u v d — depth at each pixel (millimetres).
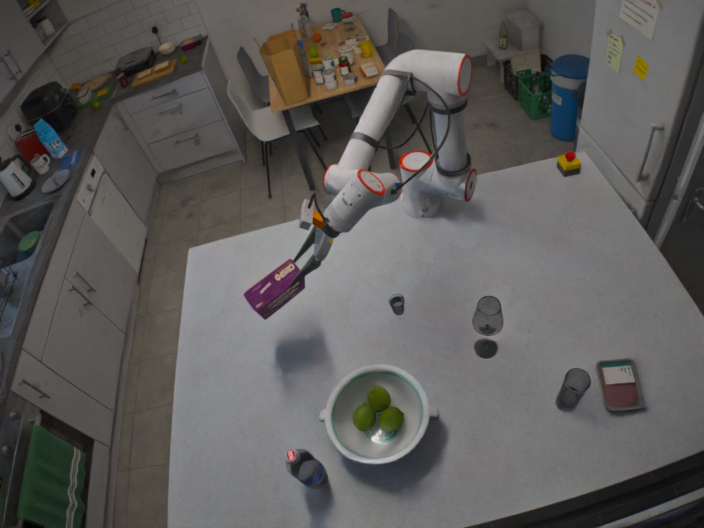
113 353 2368
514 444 1100
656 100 1459
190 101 3135
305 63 2735
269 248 1719
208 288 1654
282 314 1511
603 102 1822
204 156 3515
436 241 1576
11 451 1437
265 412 1298
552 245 1464
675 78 1316
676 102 1353
